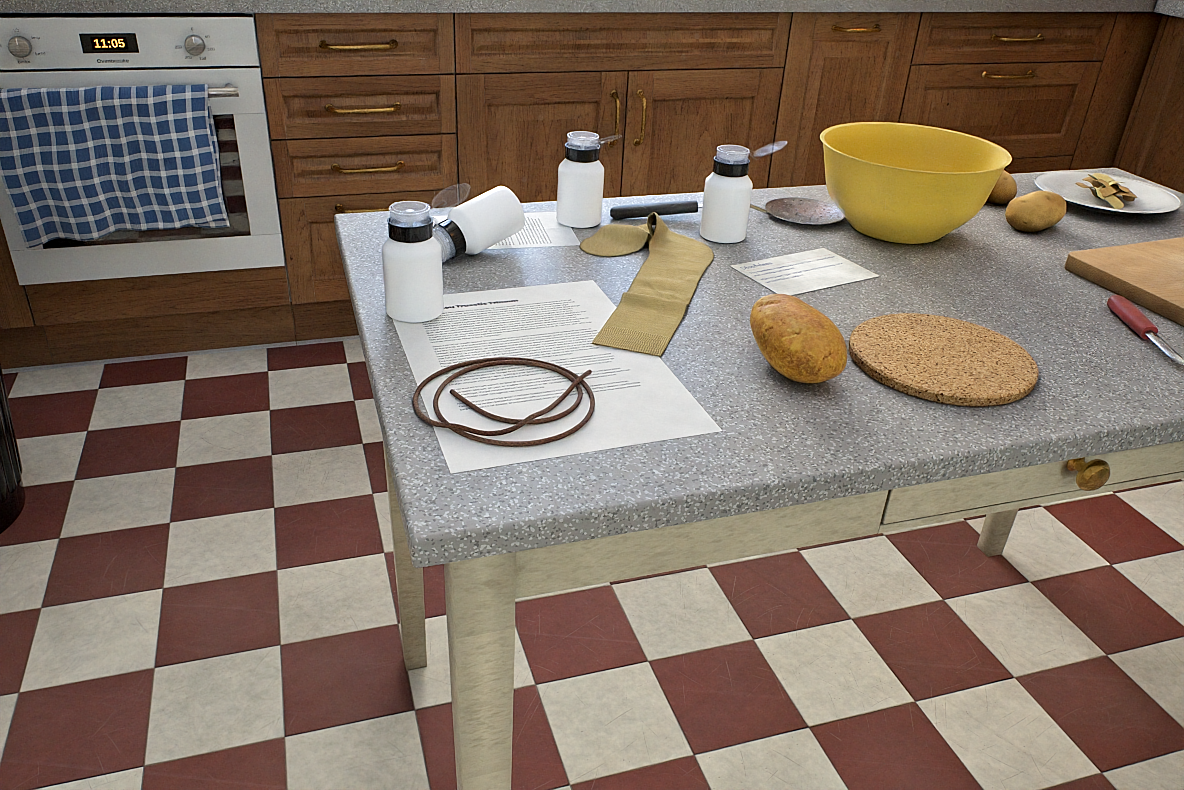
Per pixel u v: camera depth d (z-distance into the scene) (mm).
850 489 771
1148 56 2866
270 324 2519
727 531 819
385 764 1415
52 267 2179
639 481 735
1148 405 876
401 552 1444
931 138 1304
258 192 2234
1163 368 944
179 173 2095
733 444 788
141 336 2430
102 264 2209
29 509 1906
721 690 1569
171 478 2017
